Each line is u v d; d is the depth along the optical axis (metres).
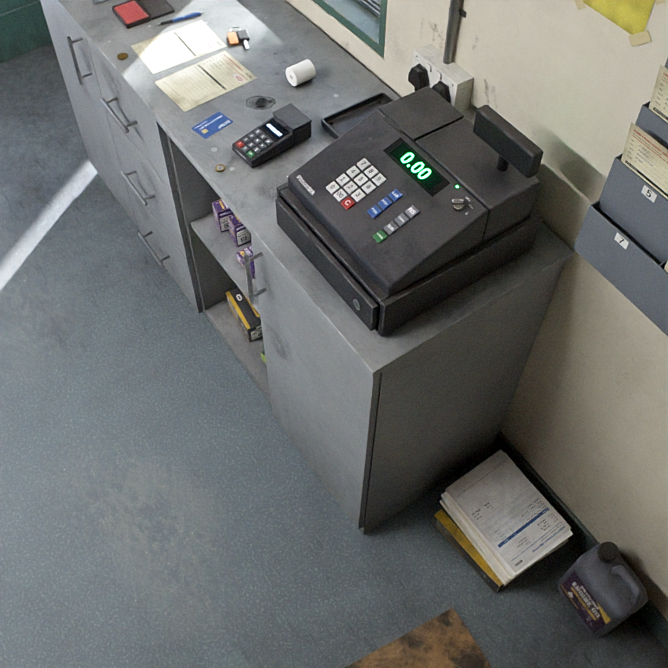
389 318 1.437
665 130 1.188
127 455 2.384
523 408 2.134
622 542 2.008
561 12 1.319
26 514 2.273
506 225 1.475
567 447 2.029
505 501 2.137
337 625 2.094
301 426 2.144
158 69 1.947
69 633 2.076
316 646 2.062
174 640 2.070
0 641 2.059
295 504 2.295
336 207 1.475
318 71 1.935
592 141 1.417
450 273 1.452
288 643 2.067
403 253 1.399
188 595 2.141
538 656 2.036
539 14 1.366
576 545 2.212
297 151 1.769
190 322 2.663
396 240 1.413
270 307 1.842
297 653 2.051
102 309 2.697
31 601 2.125
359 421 1.686
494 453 2.382
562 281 1.709
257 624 2.096
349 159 1.512
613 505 1.963
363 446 1.749
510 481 2.170
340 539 2.233
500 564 2.066
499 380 1.949
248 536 2.239
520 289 1.602
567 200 1.562
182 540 2.232
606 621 1.938
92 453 2.388
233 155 1.763
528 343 1.879
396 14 1.740
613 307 1.599
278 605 2.126
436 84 1.640
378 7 1.959
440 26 1.629
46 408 2.477
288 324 1.785
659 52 1.183
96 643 2.062
